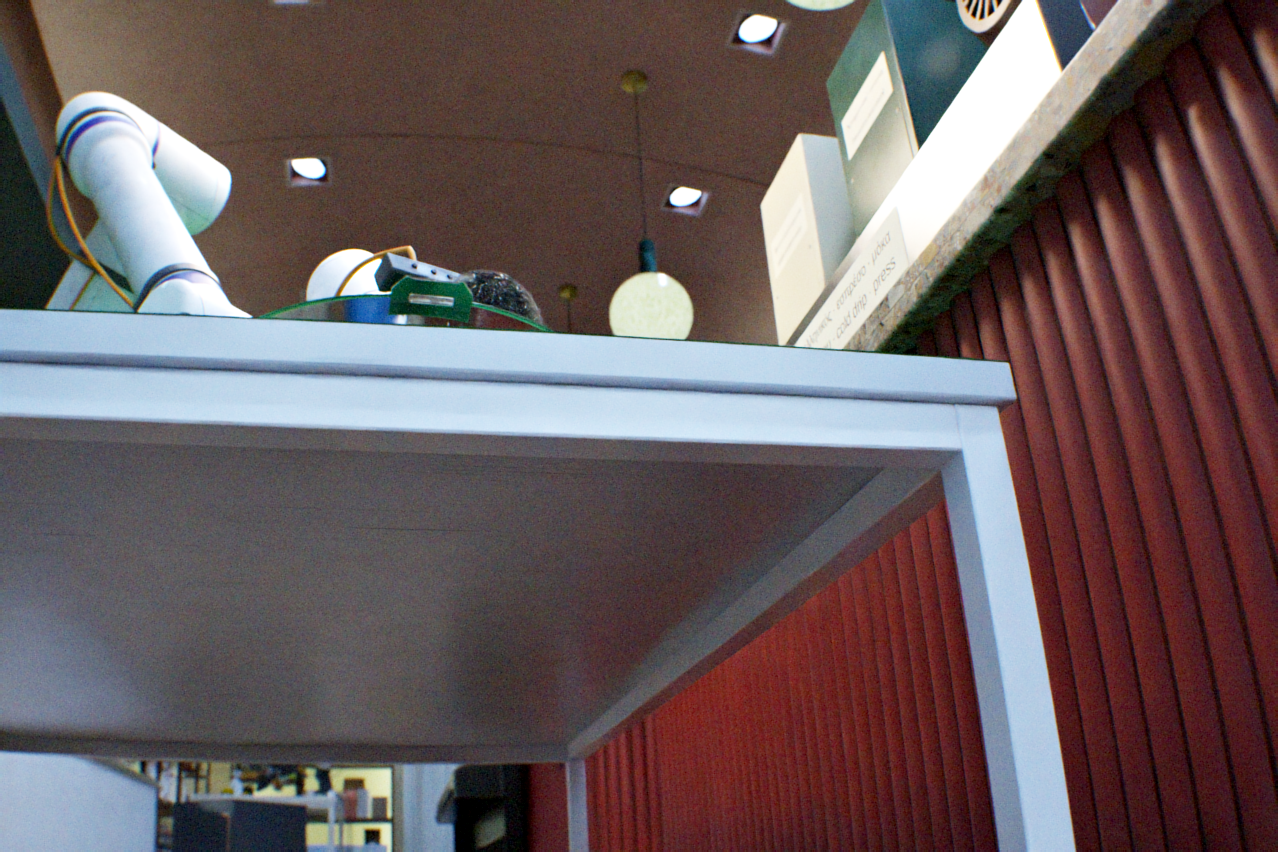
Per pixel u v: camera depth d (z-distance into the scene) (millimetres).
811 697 1259
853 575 1147
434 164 4352
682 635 1228
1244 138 592
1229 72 601
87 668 1268
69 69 3308
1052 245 800
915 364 655
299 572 911
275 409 554
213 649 1181
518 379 594
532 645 1230
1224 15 609
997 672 597
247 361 552
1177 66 650
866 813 1078
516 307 707
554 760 2102
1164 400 666
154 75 3492
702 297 5333
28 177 3037
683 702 1802
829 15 3592
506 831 3774
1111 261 728
